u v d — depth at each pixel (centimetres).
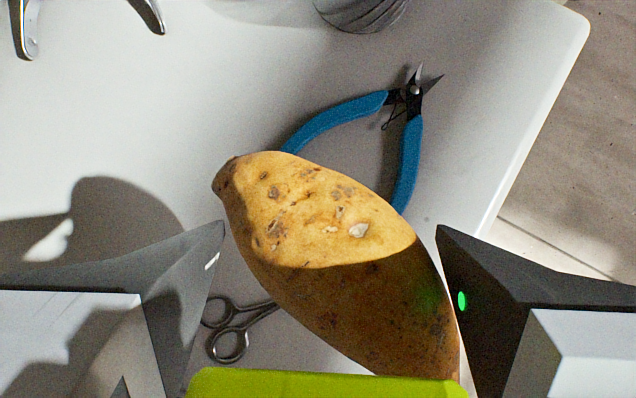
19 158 27.6
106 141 27.7
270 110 27.9
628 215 111.4
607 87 117.0
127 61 28.6
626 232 110.7
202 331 25.7
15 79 28.4
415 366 11.3
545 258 109.8
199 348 25.6
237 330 25.3
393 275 11.0
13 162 27.5
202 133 27.7
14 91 28.3
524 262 9.7
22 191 27.2
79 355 6.4
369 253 11.2
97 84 28.3
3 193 27.2
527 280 8.5
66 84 28.3
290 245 11.8
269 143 27.6
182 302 10.0
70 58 28.6
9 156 27.6
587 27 28.9
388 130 27.7
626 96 116.6
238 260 26.4
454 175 27.2
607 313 7.1
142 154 27.5
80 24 29.0
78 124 27.9
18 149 27.6
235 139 27.6
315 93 28.1
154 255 10.1
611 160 113.8
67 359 6.3
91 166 27.4
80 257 26.5
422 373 11.4
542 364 6.8
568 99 116.6
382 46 28.6
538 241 110.5
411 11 29.0
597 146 114.4
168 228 26.8
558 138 114.8
